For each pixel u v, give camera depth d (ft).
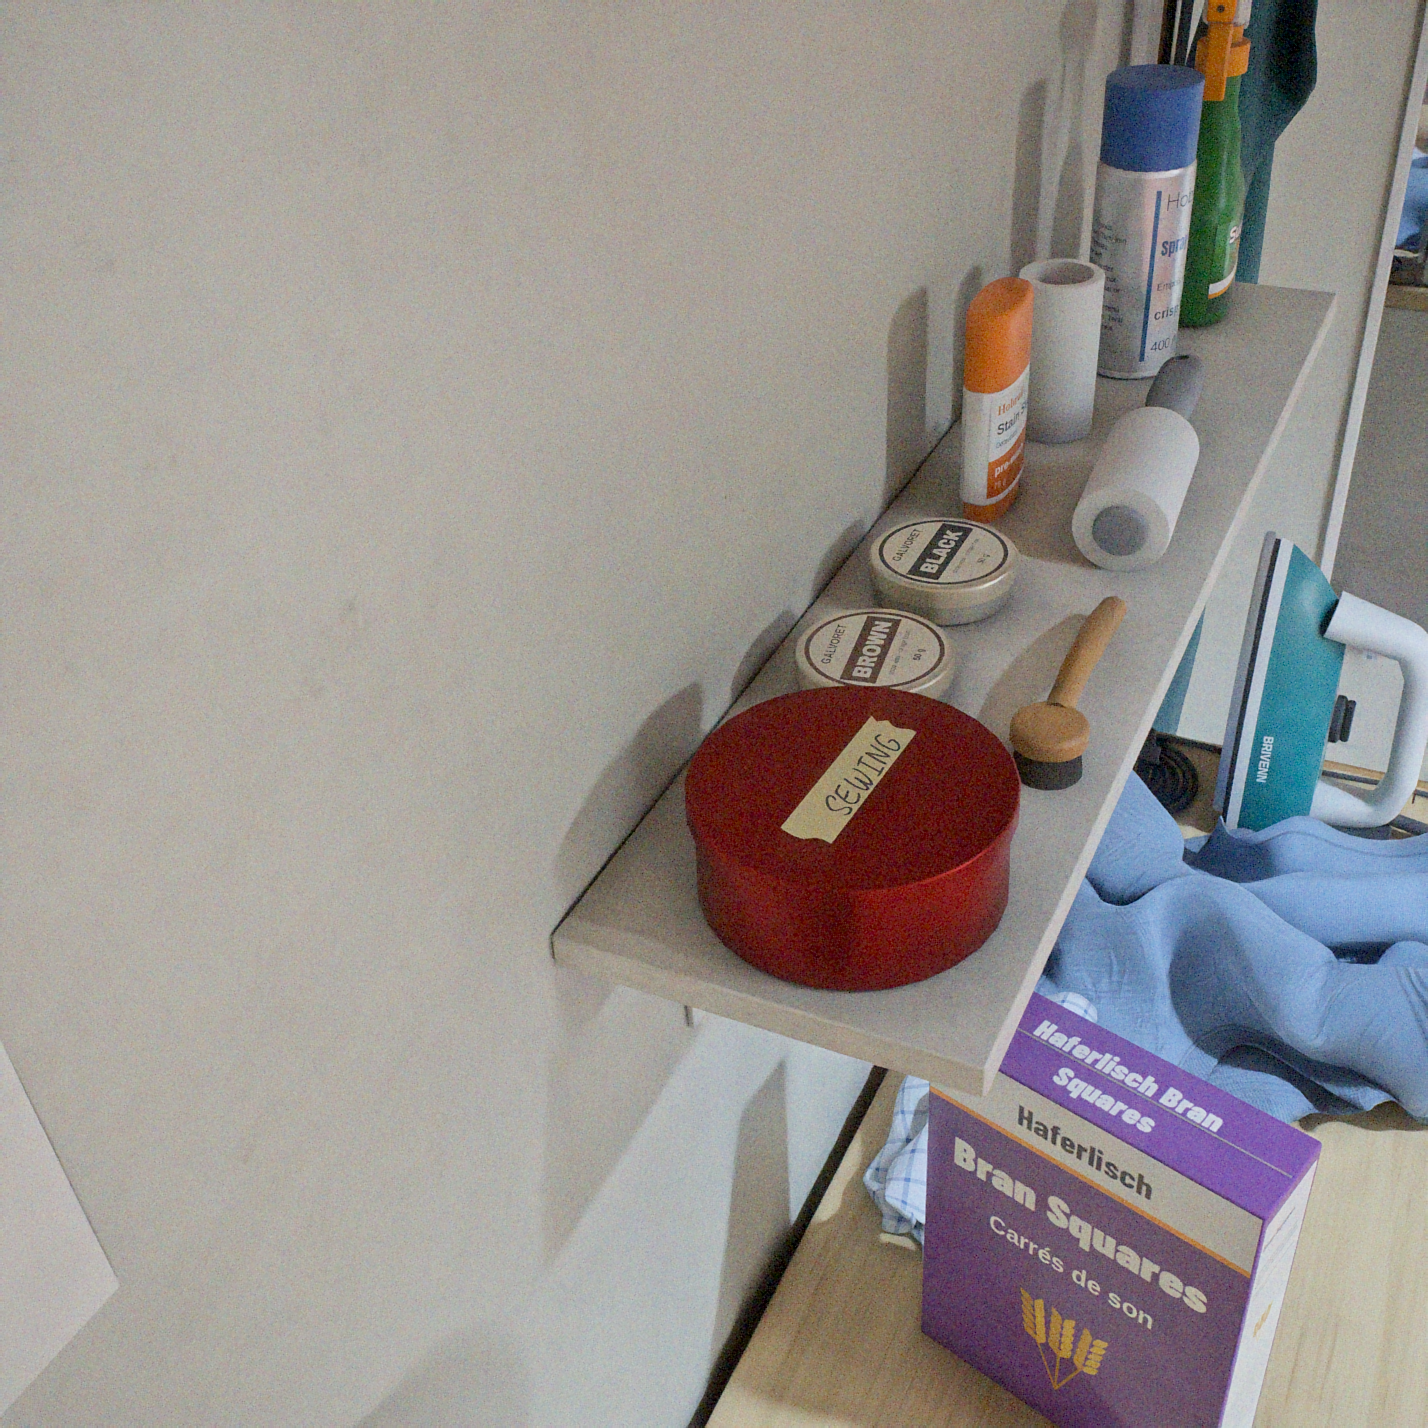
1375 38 5.402
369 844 1.813
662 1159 2.852
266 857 1.650
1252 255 4.587
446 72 1.636
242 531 1.511
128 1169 1.562
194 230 1.374
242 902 1.631
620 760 2.347
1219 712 7.088
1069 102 3.731
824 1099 3.699
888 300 2.936
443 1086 2.085
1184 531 3.030
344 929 1.805
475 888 2.048
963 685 2.675
